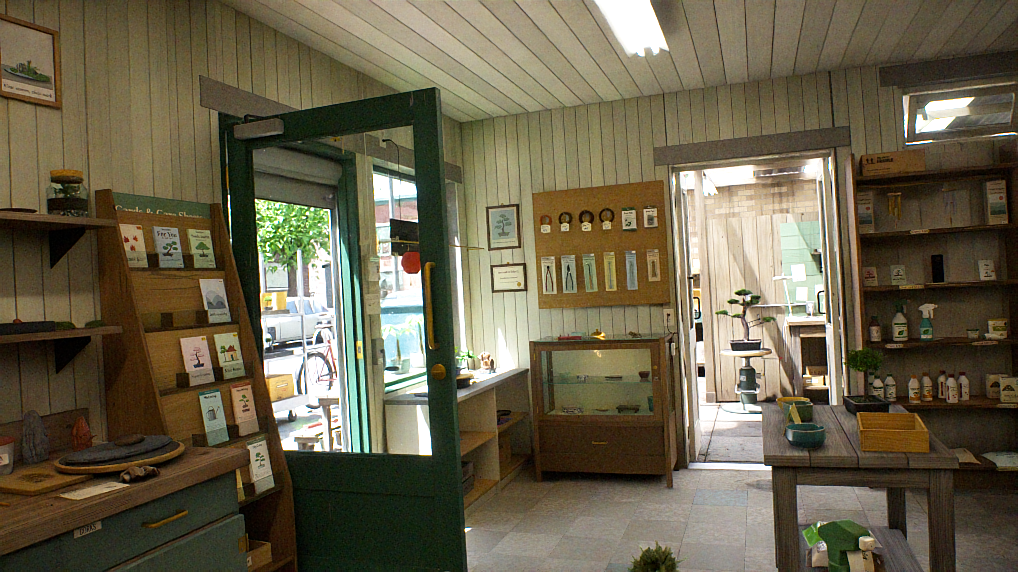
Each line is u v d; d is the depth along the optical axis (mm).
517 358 5145
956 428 4152
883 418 2454
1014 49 4048
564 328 5022
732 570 3044
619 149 4870
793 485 2262
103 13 2337
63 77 2187
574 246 4962
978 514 3482
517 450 5098
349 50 3570
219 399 2454
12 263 2001
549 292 4985
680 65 4142
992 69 4086
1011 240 3948
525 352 5125
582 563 3233
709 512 3827
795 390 6301
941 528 2114
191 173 2693
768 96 4531
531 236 5098
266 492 2518
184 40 2688
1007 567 2844
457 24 3307
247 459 1955
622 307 4880
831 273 4556
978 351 4107
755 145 4560
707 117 4666
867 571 2394
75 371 2178
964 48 4035
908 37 3800
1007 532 3216
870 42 3863
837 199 4406
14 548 1313
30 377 2033
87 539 1512
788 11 3348
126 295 2200
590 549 3400
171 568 1704
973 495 3775
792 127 4486
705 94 4668
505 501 4254
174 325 2435
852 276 4290
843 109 4379
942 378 4087
